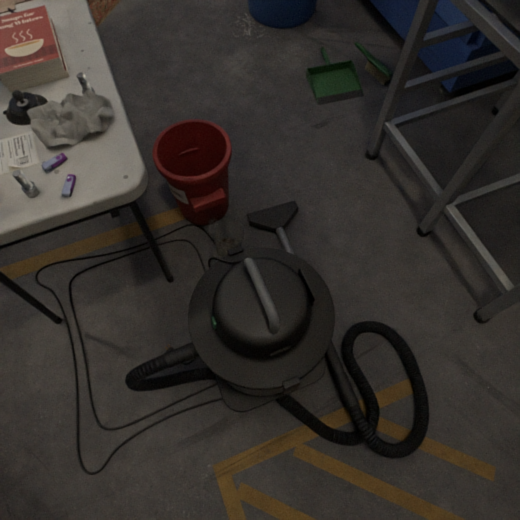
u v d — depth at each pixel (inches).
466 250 63.39
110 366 56.61
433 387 54.47
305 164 71.50
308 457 51.05
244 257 44.75
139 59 84.58
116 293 61.44
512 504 48.40
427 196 67.99
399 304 59.72
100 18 90.74
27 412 54.15
